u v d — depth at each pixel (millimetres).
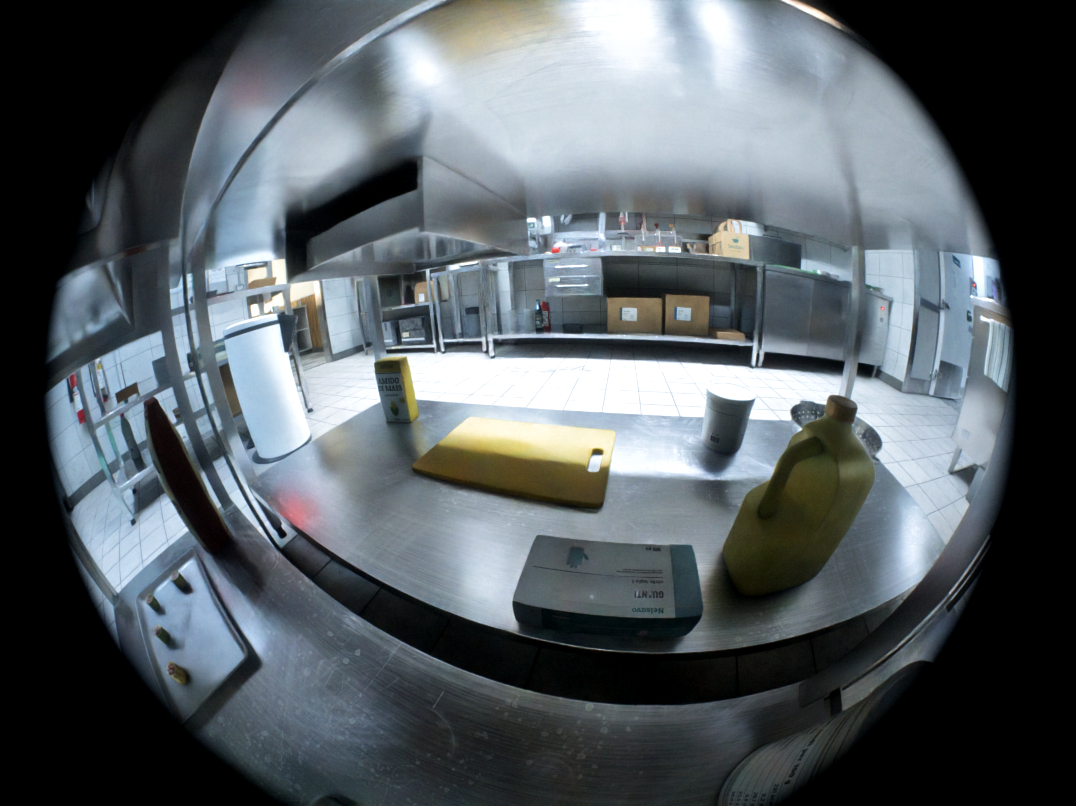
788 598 230
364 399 1825
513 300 3066
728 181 372
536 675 353
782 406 1277
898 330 1115
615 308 2369
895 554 155
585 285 2161
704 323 2182
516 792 77
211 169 98
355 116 174
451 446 735
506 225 627
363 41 75
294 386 1169
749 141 214
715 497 483
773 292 1706
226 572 274
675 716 148
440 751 124
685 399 1502
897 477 472
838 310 1488
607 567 317
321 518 470
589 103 214
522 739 150
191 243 198
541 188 531
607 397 1612
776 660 239
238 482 481
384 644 261
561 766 112
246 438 1251
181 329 1270
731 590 286
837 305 1479
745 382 1688
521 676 352
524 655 397
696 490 515
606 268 2721
